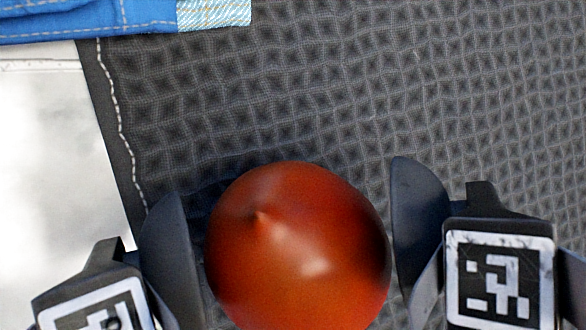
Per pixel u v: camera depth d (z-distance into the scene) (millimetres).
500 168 215
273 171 122
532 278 78
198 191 165
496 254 81
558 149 227
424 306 80
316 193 116
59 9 121
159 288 105
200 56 161
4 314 149
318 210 112
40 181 149
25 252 150
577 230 238
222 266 114
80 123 152
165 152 160
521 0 210
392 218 102
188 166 163
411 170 109
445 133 202
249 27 166
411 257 101
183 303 103
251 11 166
